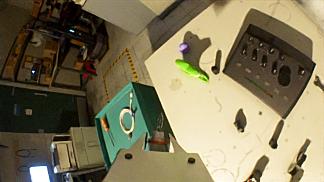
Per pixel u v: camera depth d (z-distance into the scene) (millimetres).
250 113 277
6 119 1192
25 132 1401
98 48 2241
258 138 255
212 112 339
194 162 89
